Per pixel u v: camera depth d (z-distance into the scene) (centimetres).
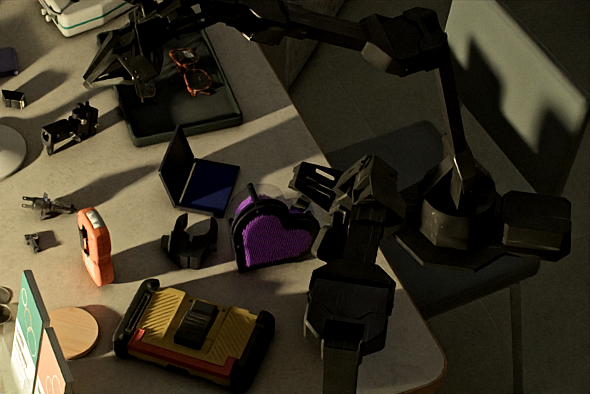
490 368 309.4
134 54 189.3
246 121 253.5
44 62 263.1
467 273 266.1
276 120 253.9
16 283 226.2
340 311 166.9
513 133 264.0
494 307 321.4
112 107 255.1
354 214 183.9
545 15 394.4
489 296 323.6
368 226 182.3
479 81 270.5
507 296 323.7
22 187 240.8
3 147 244.8
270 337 218.4
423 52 201.9
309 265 230.7
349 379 170.8
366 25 203.5
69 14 264.3
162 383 213.6
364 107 365.9
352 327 165.8
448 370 308.8
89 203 238.7
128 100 255.5
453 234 230.6
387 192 189.6
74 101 256.0
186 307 221.1
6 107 254.4
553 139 253.1
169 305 220.5
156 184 242.2
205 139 250.1
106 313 222.6
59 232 234.0
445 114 218.6
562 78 248.1
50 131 242.2
